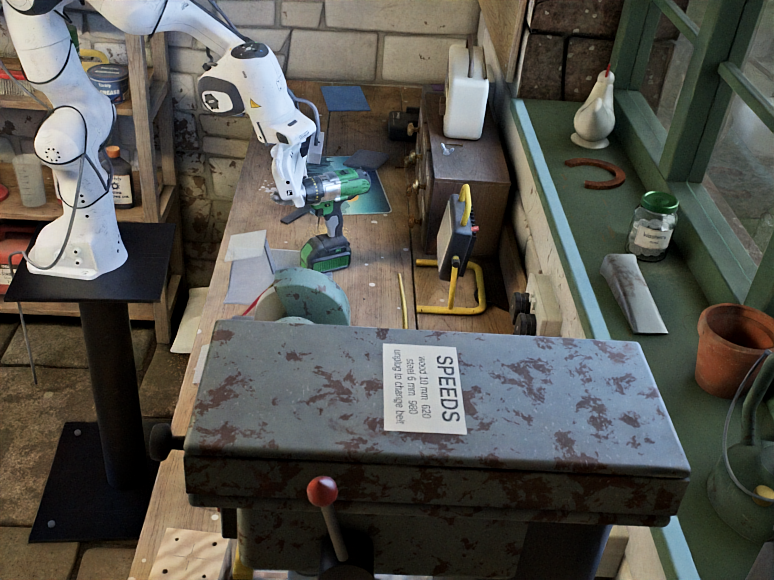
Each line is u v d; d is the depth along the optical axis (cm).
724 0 136.6
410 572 70.6
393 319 174.4
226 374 64.5
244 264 186.5
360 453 59.0
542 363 68.5
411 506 62.1
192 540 117.9
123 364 218.1
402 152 238.4
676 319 129.9
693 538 95.5
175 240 308.8
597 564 72.2
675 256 145.1
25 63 171.0
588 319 128.3
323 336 69.1
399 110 262.3
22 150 293.3
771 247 116.3
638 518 63.0
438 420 62.1
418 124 224.6
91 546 230.4
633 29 184.1
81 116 177.0
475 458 59.4
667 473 60.1
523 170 185.0
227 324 69.5
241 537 68.3
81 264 196.6
